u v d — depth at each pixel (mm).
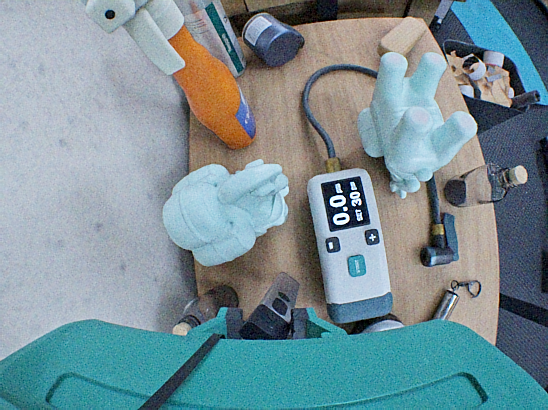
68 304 137
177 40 120
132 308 211
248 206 152
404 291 211
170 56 101
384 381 53
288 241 244
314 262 236
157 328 243
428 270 208
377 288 179
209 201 142
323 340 81
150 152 285
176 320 286
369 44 253
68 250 149
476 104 548
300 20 350
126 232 226
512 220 832
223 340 82
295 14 335
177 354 69
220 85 168
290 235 245
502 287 800
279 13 331
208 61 151
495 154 894
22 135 111
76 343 61
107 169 206
